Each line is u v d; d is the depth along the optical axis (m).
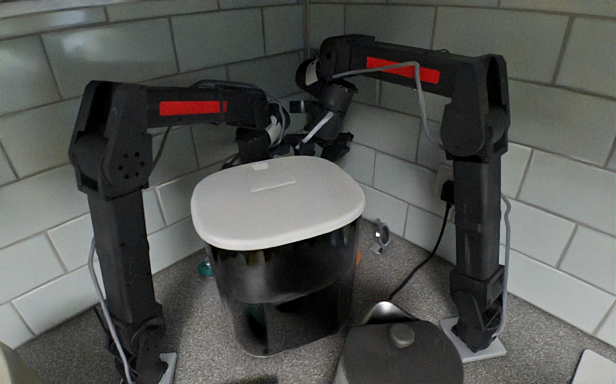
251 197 0.493
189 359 0.564
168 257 0.750
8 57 0.434
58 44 0.469
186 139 0.675
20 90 0.459
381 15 0.625
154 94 0.392
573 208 0.508
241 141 0.588
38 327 0.600
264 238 0.413
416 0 0.564
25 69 0.453
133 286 0.433
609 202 0.466
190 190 0.726
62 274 0.601
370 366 0.317
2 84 0.441
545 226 0.552
